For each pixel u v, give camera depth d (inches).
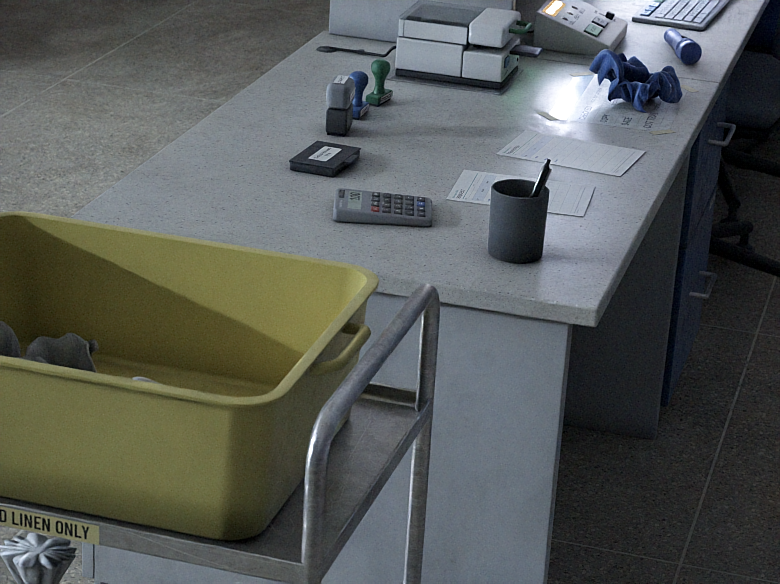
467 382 109.97
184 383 93.36
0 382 80.04
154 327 94.16
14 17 264.09
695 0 167.66
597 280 109.05
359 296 87.42
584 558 139.66
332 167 122.14
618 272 110.71
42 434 80.52
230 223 114.00
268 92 138.22
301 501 83.85
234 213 115.56
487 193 121.10
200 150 125.77
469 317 108.54
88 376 78.27
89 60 247.36
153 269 93.30
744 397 166.05
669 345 155.61
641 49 154.40
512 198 109.18
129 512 80.91
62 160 211.86
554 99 140.56
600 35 152.43
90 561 121.55
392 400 93.33
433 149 128.60
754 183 217.77
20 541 92.38
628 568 138.71
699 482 151.35
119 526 79.59
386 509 114.30
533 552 112.54
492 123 134.51
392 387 93.20
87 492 81.10
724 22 163.74
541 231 110.58
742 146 218.70
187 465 79.08
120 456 79.85
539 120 135.74
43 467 81.22
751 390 167.43
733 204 202.93
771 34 197.75
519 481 111.21
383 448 88.83
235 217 114.96
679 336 157.74
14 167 208.93
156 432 78.84
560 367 108.04
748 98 173.41
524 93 141.52
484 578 114.05
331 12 152.59
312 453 75.94
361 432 90.18
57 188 203.72
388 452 88.50
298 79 141.57
